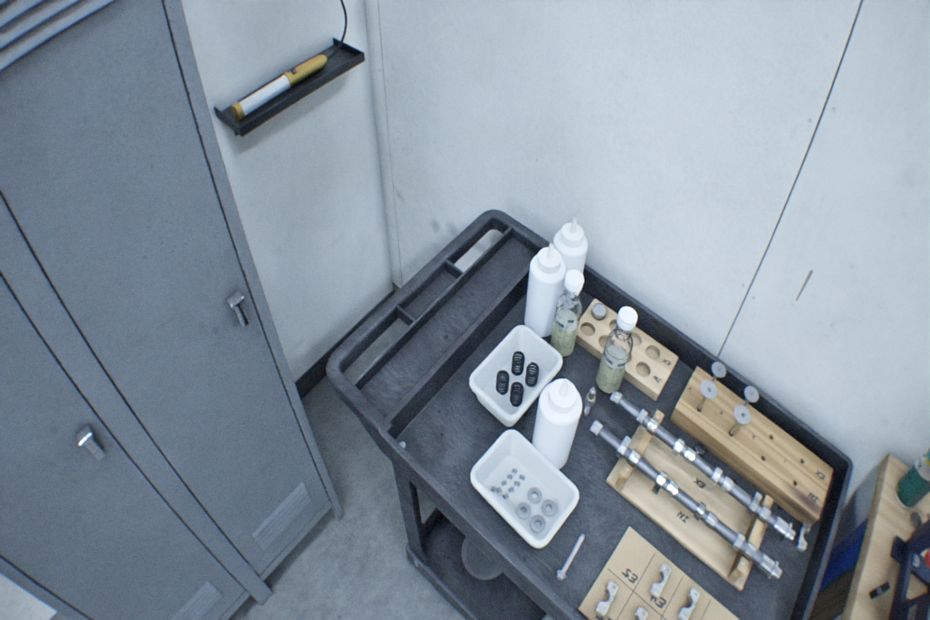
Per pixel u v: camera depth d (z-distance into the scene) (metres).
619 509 1.074
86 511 0.908
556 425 1.004
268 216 1.598
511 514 1.068
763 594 0.954
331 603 1.669
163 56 0.705
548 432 1.031
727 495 1.072
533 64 1.223
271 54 1.348
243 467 1.282
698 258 1.169
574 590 0.978
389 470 1.961
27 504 0.780
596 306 1.343
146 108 0.719
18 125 0.563
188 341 0.982
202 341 1.013
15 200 0.598
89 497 0.904
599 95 1.141
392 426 1.114
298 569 1.729
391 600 1.685
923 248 0.773
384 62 1.599
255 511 1.401
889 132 0.736
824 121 0.817
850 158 0.811
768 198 0.972
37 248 0.654
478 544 1.031
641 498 1.075
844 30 0.716
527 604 1.519
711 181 1.050
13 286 0.639
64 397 0.784
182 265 0.900
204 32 1.160
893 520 0.898
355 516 1.852
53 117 0.602
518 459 1.135
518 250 1.455
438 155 1.651
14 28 0.504
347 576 1.725
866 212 0.832
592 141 1.221
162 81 0.722
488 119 1.422
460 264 1.871
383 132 1.794
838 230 0.890
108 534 0.979
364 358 2.250
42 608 1.534
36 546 0.823
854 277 0.906
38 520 0.811
